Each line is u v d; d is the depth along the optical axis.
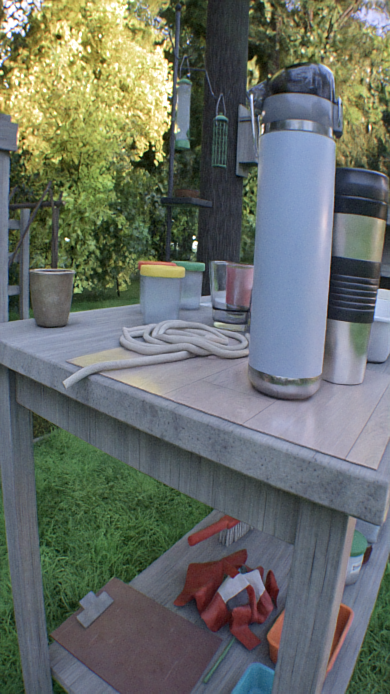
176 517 1.647
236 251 2.724
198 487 0.417
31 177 5.797
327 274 0.389
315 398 0.413
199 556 1.107
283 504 0.360
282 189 0.370
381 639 1.083
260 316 0.401
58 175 6.031
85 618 0.859
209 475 0.407
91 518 1.611
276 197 0.374
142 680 0.738
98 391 0.430
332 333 0.457
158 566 1.059
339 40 11.961
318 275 0.379
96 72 9.183
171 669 0.767
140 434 0.460
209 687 0.736
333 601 0.324
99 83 6.066
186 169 13.461
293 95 0.354
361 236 0.425
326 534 0.323
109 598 0.925
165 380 0.437
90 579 1.262
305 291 0.377
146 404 0.389
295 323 0.382
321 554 0.327
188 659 0.793
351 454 0.297
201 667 0.776
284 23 12.821
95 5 8.045
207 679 0.746
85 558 1.371
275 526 0.367
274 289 0.385
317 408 0.386
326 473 0.288
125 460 0.479
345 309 0.443
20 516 0.651
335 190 0.428
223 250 2.668
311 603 0.336
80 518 1.590
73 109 6.196
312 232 0.370
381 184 0.417
